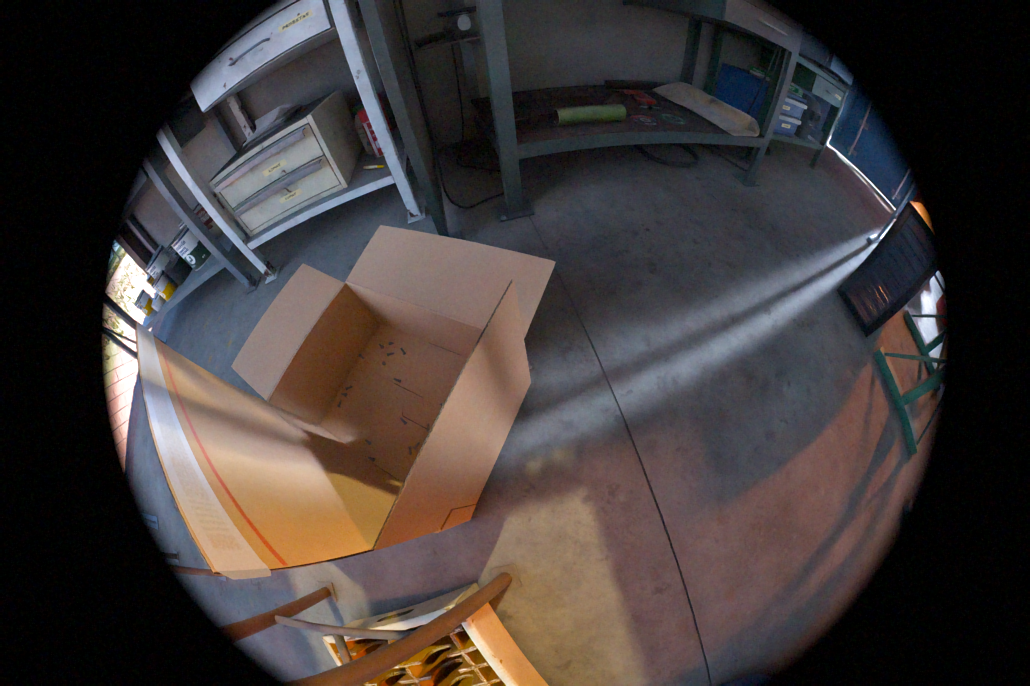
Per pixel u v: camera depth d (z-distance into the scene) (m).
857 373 0.547
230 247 0.773
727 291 0.723
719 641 0.311
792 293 0.706
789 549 0.382
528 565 0.458
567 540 0.477
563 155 1.129
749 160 1.114
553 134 0.740
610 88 1.016
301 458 0.312
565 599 0.418
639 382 0.621
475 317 0.503
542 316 0.723
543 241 0.855
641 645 0.346
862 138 1.109
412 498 0.249
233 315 0.855
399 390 0.647
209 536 0.075
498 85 0.555
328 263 0.911
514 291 0.346
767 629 0.290
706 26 0.771
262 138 0.579
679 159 1.102
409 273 0.558
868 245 0.822
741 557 0.404
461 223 0.931
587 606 0.406
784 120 0.902
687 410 0.578
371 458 0.564
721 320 0.680
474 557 0.470
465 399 0.307
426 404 0.626
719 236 0.835
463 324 0.510
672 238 0.835
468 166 1.125
